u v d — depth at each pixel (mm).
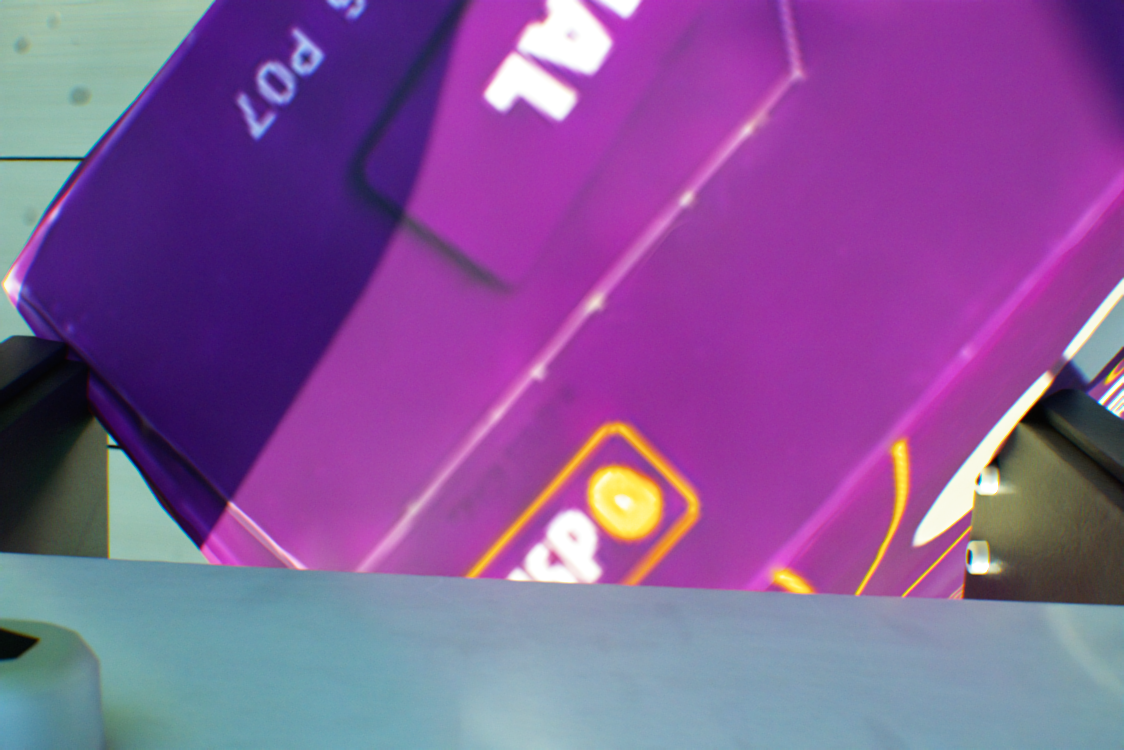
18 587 60
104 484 135
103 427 134
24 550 112
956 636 60
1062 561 114
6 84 1057
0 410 112
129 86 1022
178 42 1012
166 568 65
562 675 51
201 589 61
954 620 63
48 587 60
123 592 60
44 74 1047
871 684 52
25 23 1055
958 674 54
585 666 52
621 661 53
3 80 1058
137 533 997
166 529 990
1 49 1061
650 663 53
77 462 126
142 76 1019
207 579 63
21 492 111
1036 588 119
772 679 52
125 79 1024
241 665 50
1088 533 109
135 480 1000
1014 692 52
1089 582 108
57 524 121
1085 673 55
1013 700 51
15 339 129
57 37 1045
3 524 107
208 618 56
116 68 1027
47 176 1039
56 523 120
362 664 51
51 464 119
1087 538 109
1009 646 58
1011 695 51
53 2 1049
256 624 55
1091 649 58
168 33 1015
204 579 63
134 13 1025
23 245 1042
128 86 1022
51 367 124
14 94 1054
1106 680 54
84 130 1032
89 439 129
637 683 50
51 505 119
